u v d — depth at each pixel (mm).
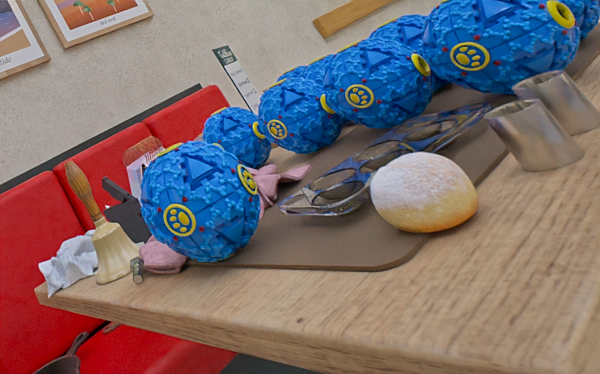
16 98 1585
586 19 480
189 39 1977
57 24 1746
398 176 301
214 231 399
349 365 247
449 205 282
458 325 211
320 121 622
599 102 354
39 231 1306
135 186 775
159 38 1922
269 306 315
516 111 323
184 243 412
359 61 544
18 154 1504
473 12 439
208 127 777
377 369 232
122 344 1085
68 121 1616
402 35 614
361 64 543
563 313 189
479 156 362
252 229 414
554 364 171
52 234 1315
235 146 734
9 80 1605
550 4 414
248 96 906
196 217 400
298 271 342
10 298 1208
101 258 590
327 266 320
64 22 1760
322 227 386
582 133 322
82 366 1083
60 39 1725
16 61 1618
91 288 587
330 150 616
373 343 231
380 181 311
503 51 420
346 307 269
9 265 1241
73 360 1055
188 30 1998
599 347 179
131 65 1813
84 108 1660
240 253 425
